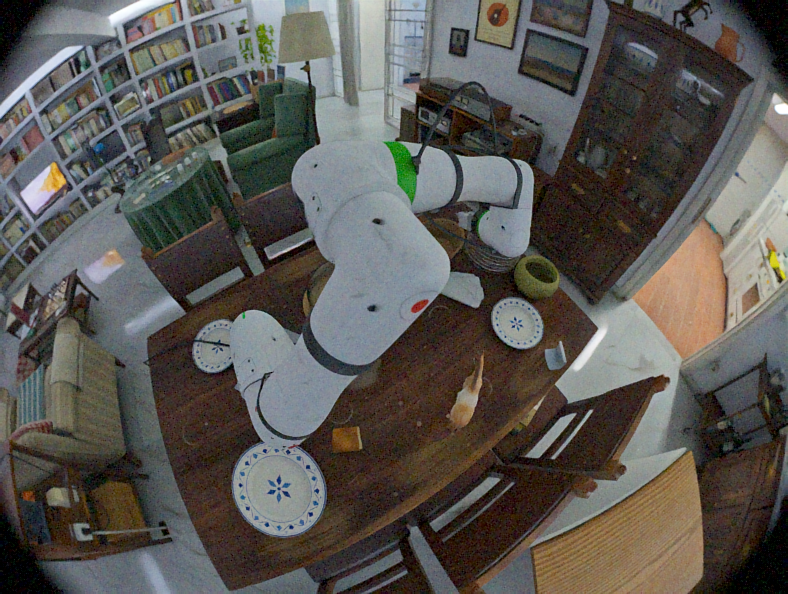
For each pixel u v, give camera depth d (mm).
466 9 1560
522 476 605
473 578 323
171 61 1996
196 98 2612
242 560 415
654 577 259
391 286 240
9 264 1473
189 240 824
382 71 4342
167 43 1783
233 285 1073
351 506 539
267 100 2049
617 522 427
